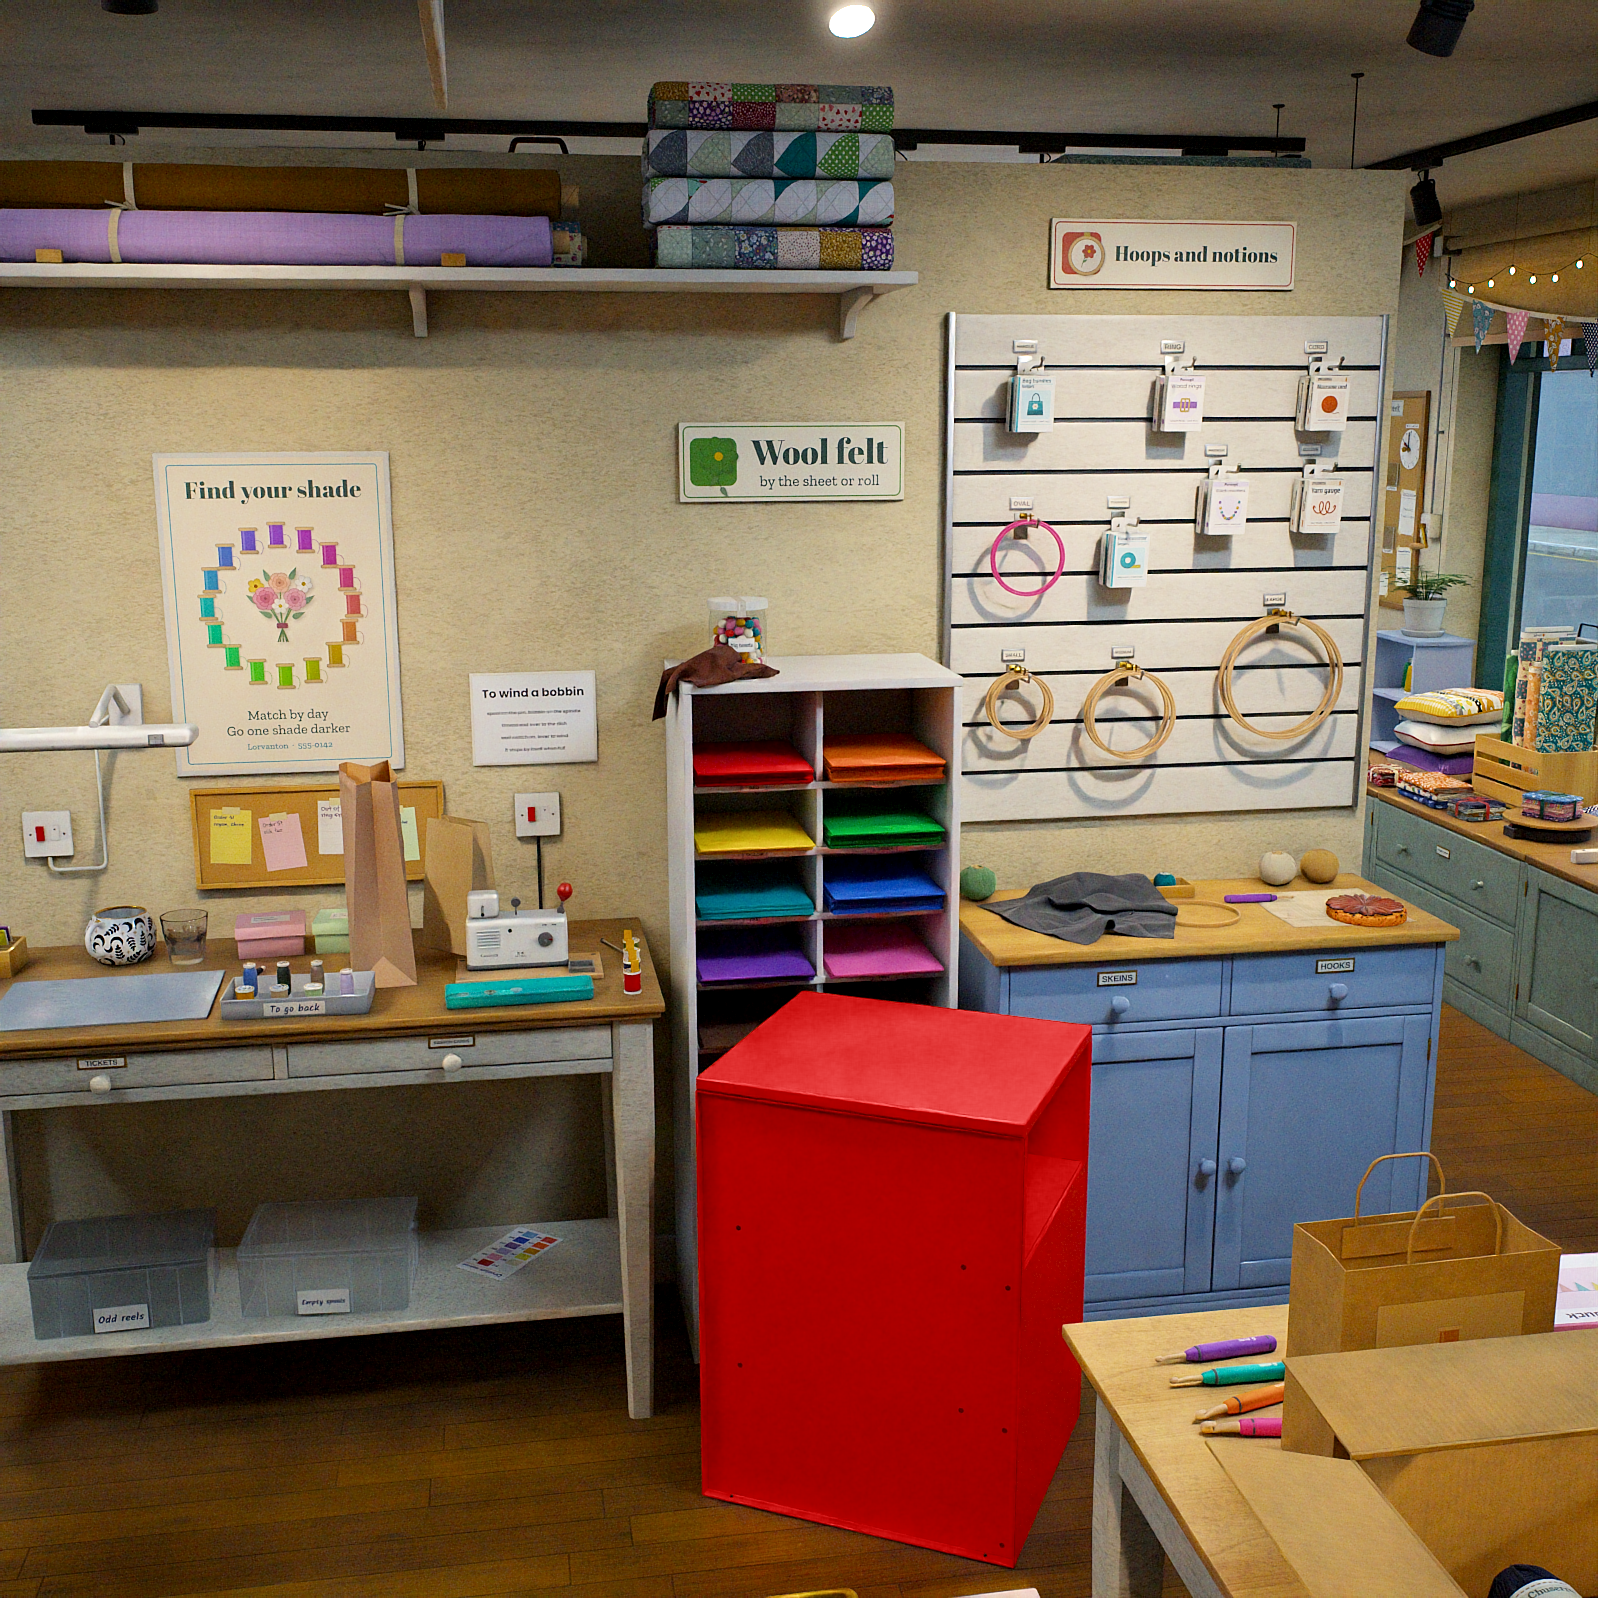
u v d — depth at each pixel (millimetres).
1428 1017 3430
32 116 4232
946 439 3455
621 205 3276
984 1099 2737
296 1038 2949
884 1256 2793
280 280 2995
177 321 3191
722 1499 2980
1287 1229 3483
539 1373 3381
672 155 3039
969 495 3480
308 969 3229
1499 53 3635
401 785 3416
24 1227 3440
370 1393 3314
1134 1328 1993
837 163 3085
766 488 3416
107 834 3358
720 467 3393
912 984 3569
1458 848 5363
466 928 3161
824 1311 2854
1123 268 3442
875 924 3639
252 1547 2865
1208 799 3698
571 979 3115
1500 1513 1499
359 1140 3565
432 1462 3095
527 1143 3626
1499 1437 1486
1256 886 3691
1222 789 3699
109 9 2307
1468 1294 1648
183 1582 2779
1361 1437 1484
